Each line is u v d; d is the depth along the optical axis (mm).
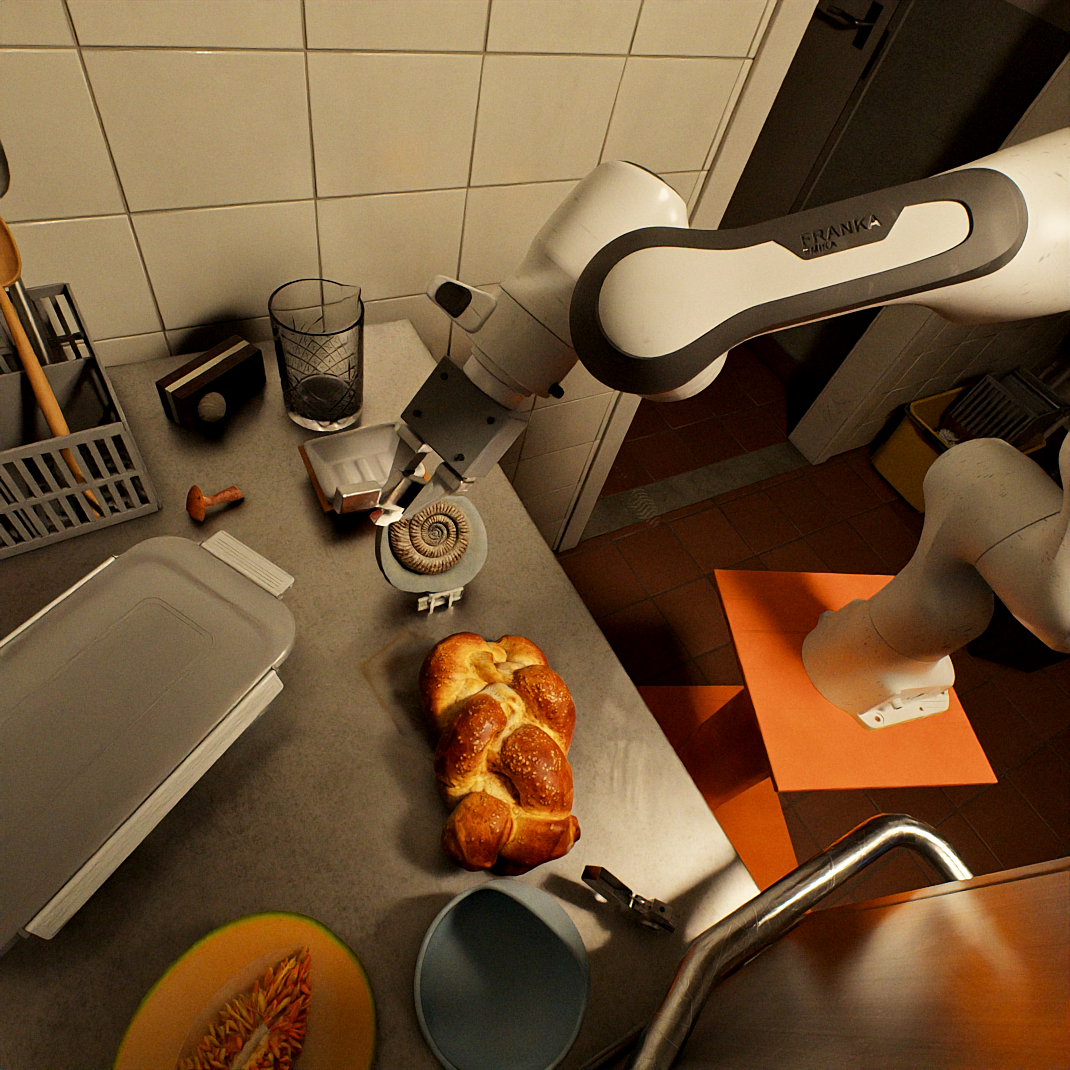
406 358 901
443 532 655
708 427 2325
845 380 2099
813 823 1559
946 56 1781
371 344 905
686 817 607
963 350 2135
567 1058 487
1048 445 2649
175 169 686
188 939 487
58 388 646
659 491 2097
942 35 1775
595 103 849
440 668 590
